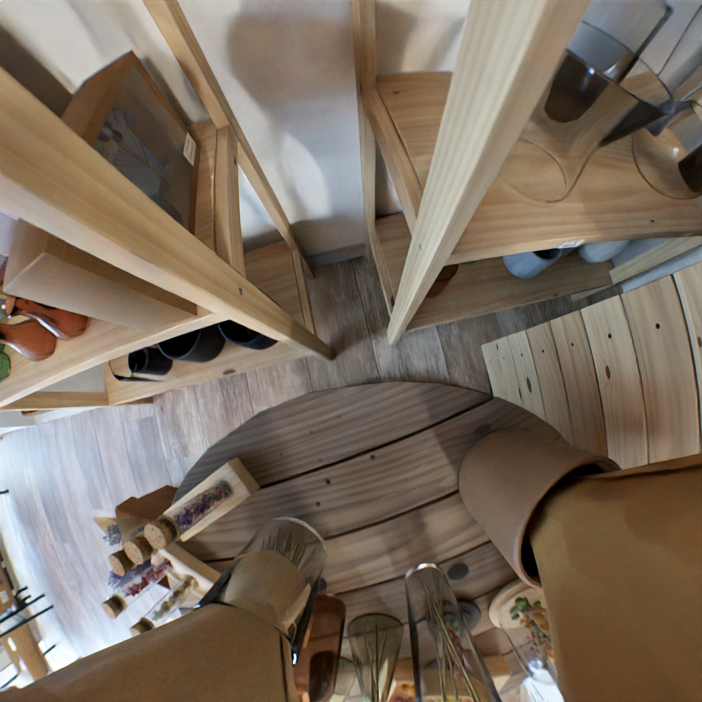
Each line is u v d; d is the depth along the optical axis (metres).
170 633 0.090
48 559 0.683
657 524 0.057
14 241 0.076
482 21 0.052
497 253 0.238
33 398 0.339
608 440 0.319
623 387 0.282
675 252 0.368
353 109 0.319
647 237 0.243
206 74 0.180
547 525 0.141
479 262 0.606
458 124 0.105
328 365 0.786
